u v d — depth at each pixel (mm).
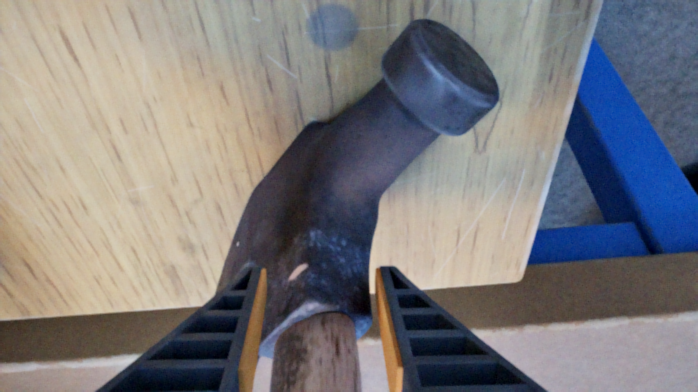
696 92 1316
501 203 198
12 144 166
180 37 143
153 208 189
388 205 195
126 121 162
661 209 349
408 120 132
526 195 195
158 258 209
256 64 151
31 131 163
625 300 275
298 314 131
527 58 154
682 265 287
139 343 272
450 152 178
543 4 143
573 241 344
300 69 153
